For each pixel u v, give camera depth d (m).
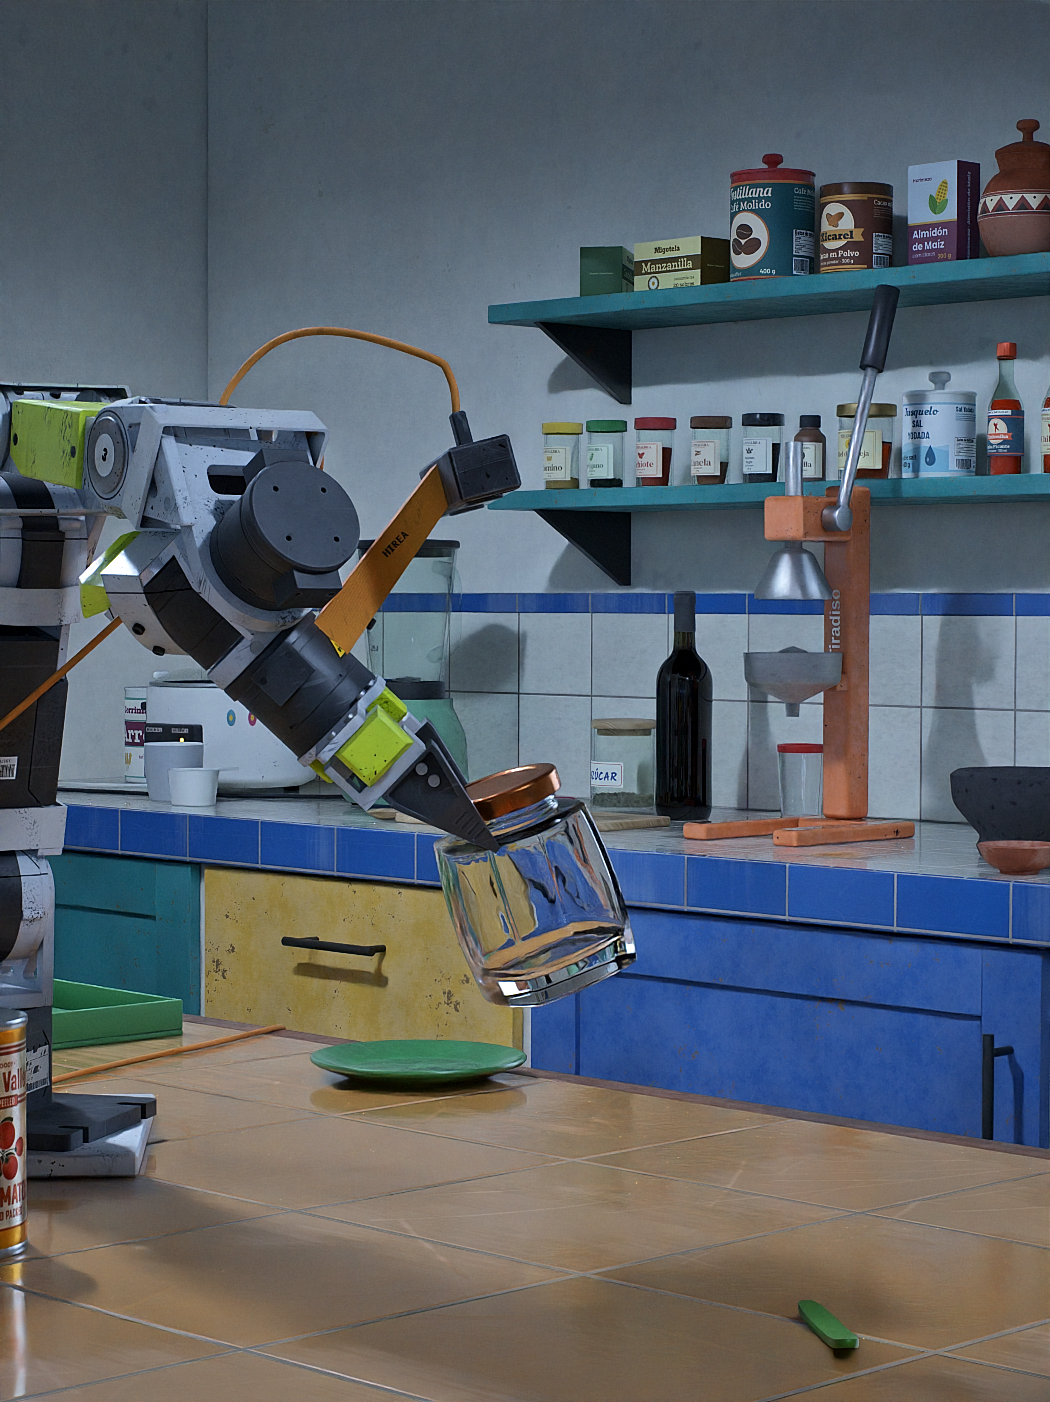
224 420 1.429
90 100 4.853
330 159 4.797
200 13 5.005
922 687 3.979
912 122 3.981
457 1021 3.729
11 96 4.745
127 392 1.604
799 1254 1.423
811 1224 1.492
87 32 4.845
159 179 4.955
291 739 1.446
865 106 4.035
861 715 3.732
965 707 3.931
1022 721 3.868
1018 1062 3.133
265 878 3.983
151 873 4.155
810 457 3.931
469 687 4.587
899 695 4.007
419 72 4.647
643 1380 1.191
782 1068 3.370
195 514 1.410
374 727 1.382
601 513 4.307
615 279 4.170
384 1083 1.903
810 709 4.115
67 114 4.822
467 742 4.593
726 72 4.207
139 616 1.444
